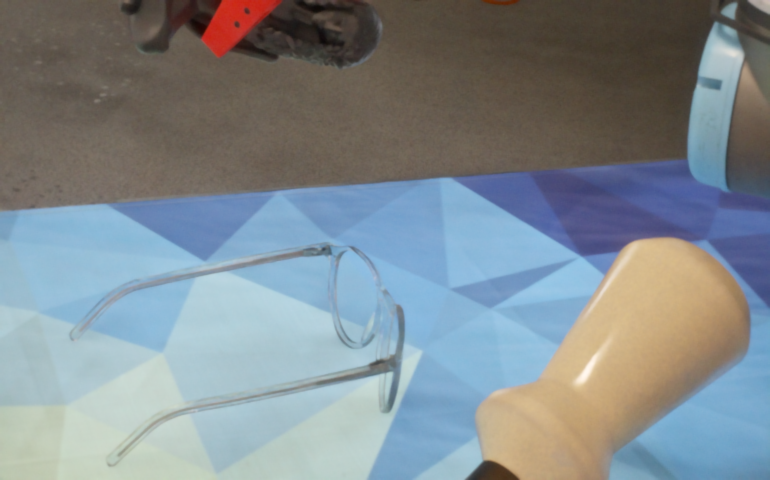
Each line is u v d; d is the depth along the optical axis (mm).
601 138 3394
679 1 4184
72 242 1073
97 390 922
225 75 3574
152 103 3417
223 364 953
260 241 1089
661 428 921
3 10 3845
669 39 3935
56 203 2992
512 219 1140
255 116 3389
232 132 3312
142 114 3365
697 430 921
